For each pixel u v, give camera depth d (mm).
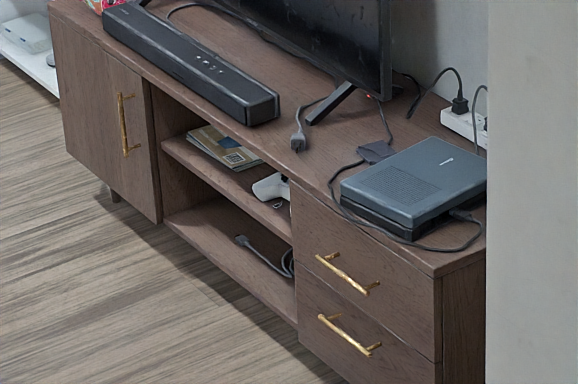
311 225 3287
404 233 3036
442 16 3566
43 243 4139
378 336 3202
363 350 3181
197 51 3642
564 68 712
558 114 725
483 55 3487
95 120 4037
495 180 781
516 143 758
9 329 3823
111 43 3839
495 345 826
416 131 3399
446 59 3604
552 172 742
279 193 3575
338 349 3357
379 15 3290
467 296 3035
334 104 3450
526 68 734
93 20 3955
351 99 3536
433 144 3232
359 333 3262
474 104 3295
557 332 778
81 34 3948
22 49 4912
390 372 3208
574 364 775
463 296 3028
